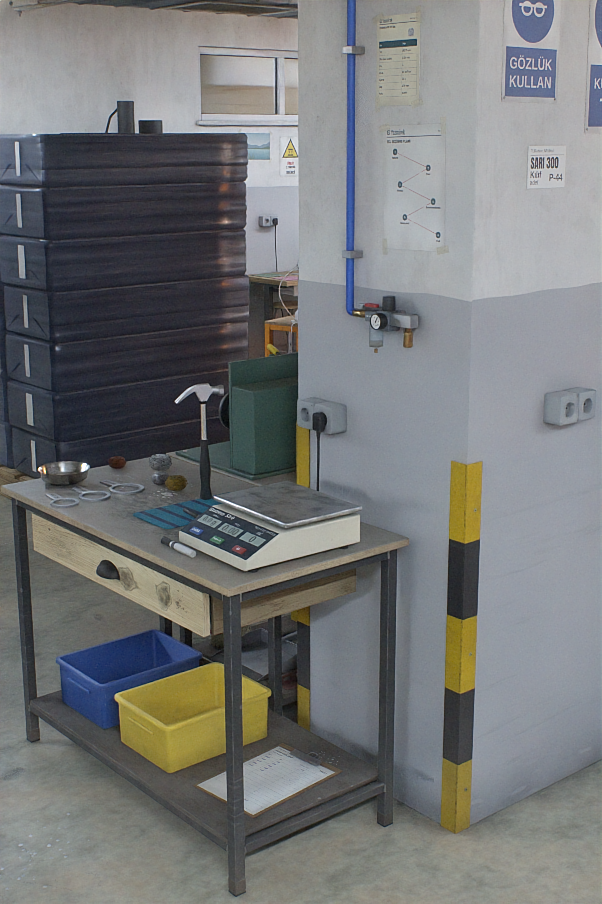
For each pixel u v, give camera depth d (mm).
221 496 3103
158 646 3894
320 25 3186
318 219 3310
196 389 3360
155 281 6058
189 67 8797
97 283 5841
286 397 3675
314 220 3324
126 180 5843
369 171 3132
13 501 3596
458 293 2964
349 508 3000
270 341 7834
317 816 3130
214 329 6332
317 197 3300
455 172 2911
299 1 3233
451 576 3126
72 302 5780
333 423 3321
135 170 5866
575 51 3009
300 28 3247
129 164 5835
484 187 2892
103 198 5785
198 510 3339
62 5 8095
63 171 5632
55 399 5824
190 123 8889
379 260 3155
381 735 3250
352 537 3025
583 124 3077
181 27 8695
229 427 3867
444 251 2975
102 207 5793
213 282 6266
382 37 3022
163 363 6174
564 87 3007
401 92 3002
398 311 3108
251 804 3139
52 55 8117
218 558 2929
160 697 3543
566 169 3066
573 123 3052
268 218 9421
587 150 3104
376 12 3026
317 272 3347
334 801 3183
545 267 3083
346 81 3145
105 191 5787
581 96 3053
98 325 5894
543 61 2940
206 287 6243
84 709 3615
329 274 3311
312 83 3244
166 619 4009
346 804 3190
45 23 8044
